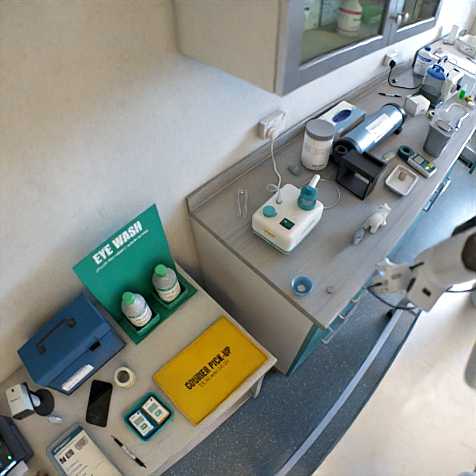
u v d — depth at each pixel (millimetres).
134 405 888
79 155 701
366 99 1558
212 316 1055
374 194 1185
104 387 907
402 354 931
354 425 819
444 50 1867
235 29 545
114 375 912
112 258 838
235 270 1163
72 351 773
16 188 614
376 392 870
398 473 723
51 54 495
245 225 1107
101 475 748
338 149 1167
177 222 1157
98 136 710
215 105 932
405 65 1784
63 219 773
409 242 2144
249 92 1000
